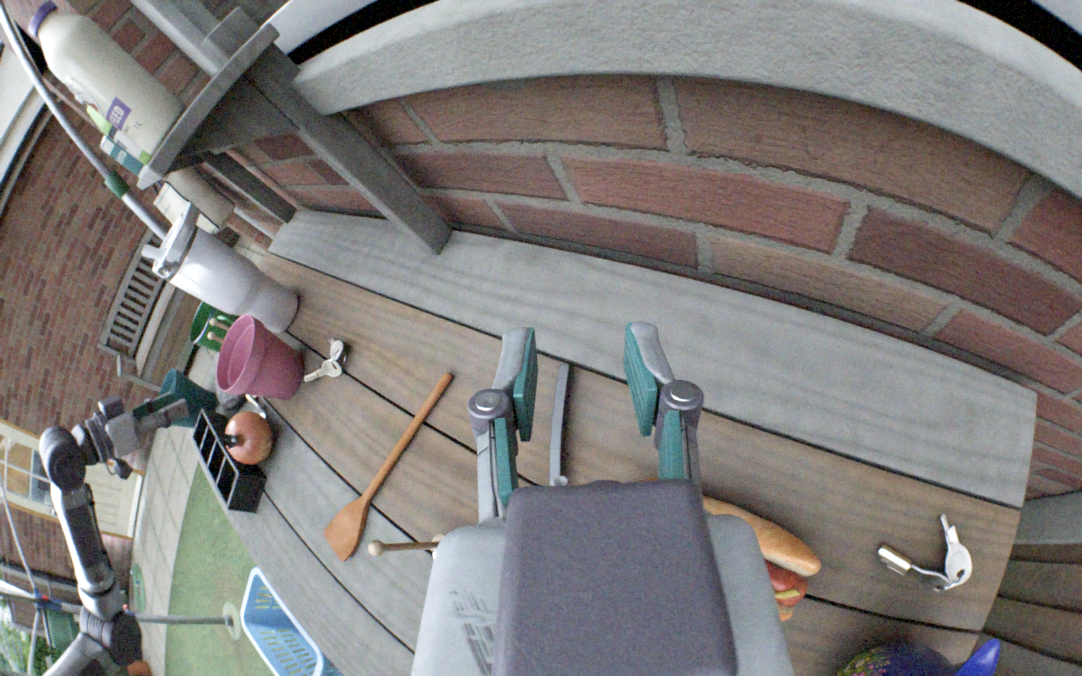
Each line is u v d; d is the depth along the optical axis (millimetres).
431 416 395
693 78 176
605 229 371
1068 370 128
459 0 166
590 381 347
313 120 291
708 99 184
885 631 168
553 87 227
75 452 240
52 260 1430
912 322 246
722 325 321
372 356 461
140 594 1960
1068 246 81
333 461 424
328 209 699
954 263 169
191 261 390
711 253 325
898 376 242
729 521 73
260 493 453
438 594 65
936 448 206
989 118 68
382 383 438
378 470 395
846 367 265
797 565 194
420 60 196
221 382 435
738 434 283
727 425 289
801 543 205
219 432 489
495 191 390
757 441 275
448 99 276
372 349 465
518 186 363
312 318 544
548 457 334
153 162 173
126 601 2042
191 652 1452
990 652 60
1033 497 334
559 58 164
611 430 324
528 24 150
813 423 261
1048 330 130
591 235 393
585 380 349
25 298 1225
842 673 151
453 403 391
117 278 2048
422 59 195
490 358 395
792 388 278
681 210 291
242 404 550
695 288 342
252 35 209
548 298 397
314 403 473
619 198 314
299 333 545
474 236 471
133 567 2149
